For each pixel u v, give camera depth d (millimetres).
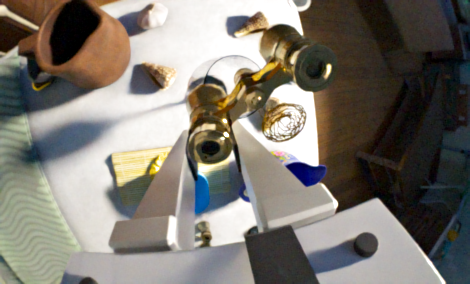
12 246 241
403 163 978
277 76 93
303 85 84
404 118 1329
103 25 156
